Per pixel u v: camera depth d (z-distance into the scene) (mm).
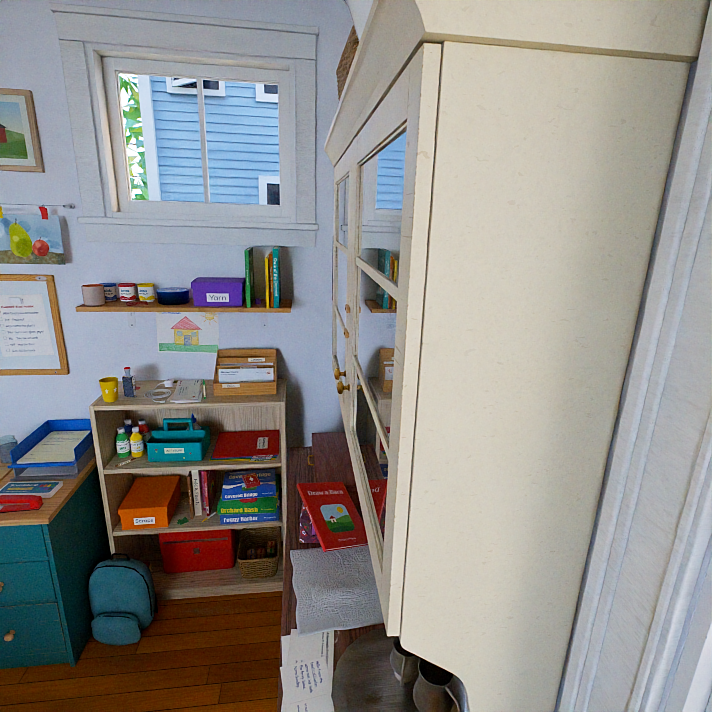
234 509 2094
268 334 2167
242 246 2036
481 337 546
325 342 2216
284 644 1061
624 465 556
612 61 475
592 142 497
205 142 1974
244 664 1903
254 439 2189
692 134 455
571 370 576
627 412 549
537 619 694
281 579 2242
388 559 649
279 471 2379
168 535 2179
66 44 1723
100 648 1950
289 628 1104
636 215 528
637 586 550
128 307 1837
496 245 516
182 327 2103
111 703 1735
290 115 1910
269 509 2112
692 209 461
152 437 2060
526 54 462
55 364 2065
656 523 520
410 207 505
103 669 1862
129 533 2044
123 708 1720
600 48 456
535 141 488
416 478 592
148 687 1798
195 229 1974
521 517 633
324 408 2316
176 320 2090
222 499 2118
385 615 676
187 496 2304
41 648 1820
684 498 482
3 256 1870
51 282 1956
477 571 651
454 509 614
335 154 1450
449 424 575
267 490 2152
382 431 719
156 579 2217
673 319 486
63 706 1719
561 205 512
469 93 466
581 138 494
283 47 1817
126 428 2096
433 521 615
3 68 1733
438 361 548
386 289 672
